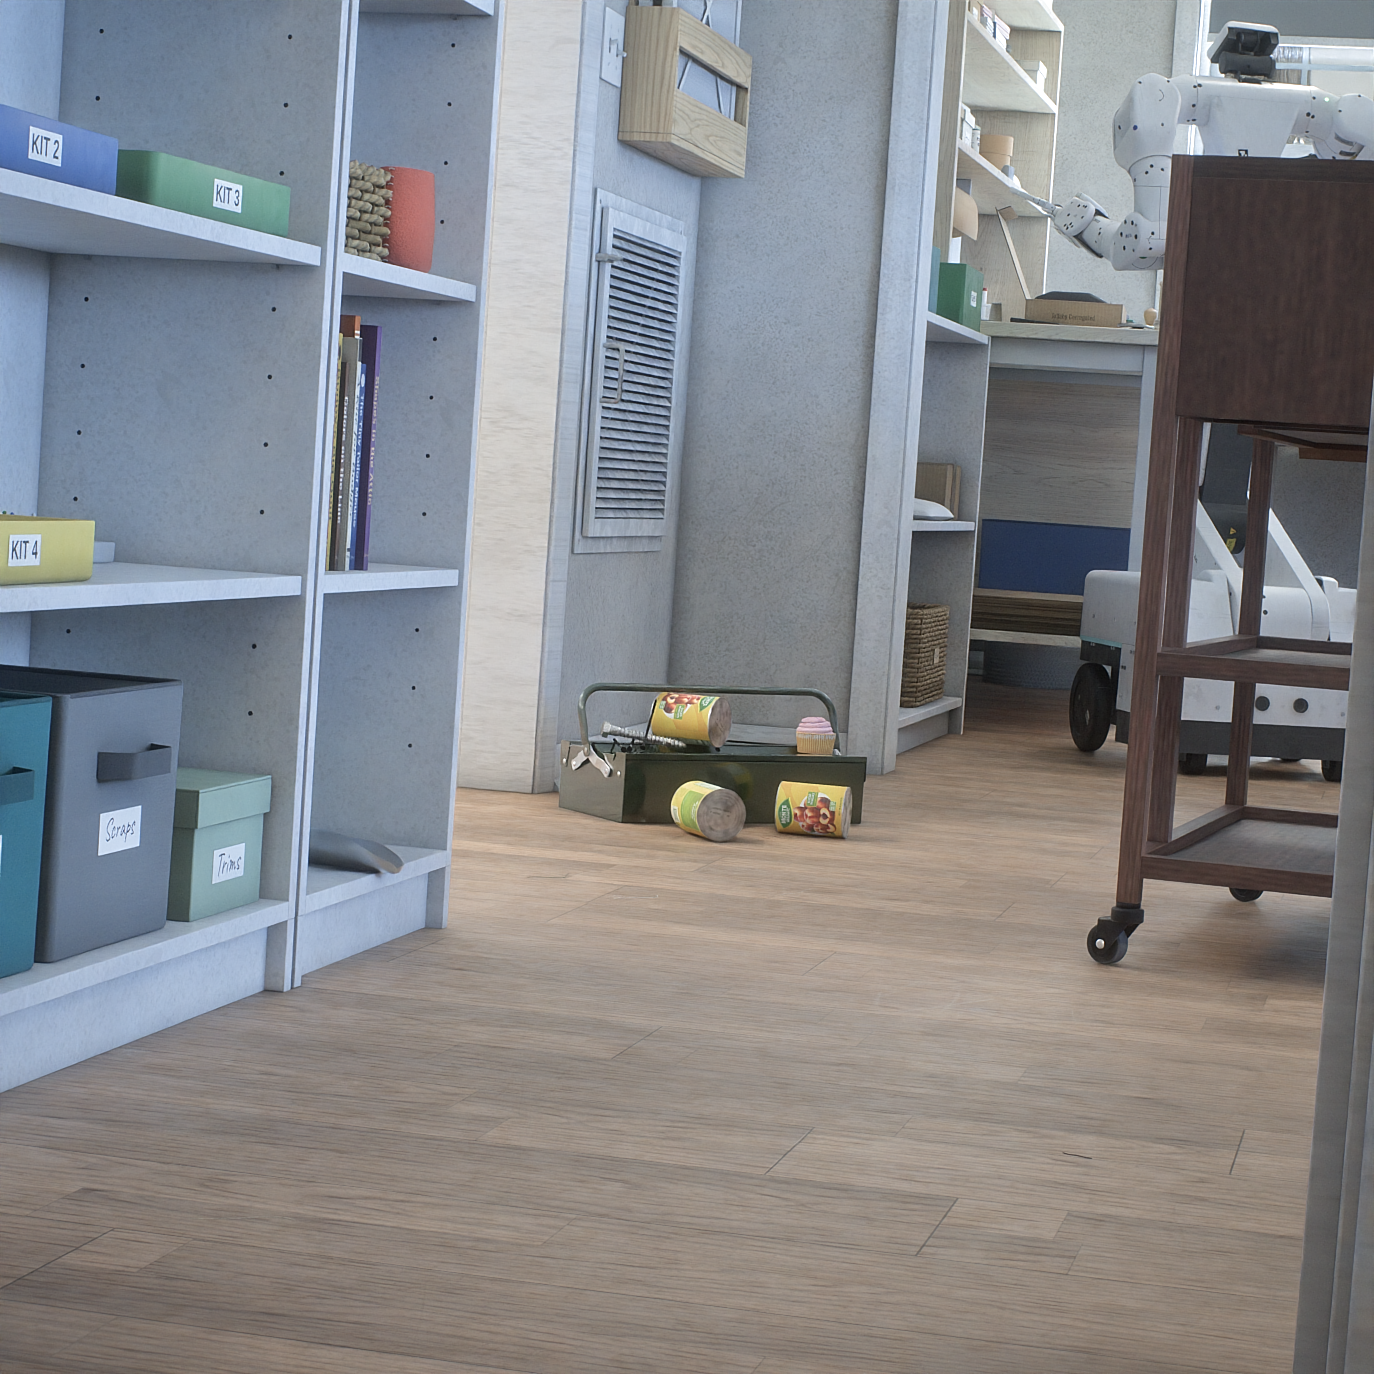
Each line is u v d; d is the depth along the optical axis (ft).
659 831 15.036
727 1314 6.410
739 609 18.969
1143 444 22.494
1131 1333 6.465
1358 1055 3.374
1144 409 22.479
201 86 9.787
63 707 8.316
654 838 14.733
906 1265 6.914
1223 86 21.164
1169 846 12.090
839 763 15.874
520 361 16.270
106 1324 6.030
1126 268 21.183
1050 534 24.668
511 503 16.320
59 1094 8.113
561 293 16.200
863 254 18.682
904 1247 7.078
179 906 9.282
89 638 9.969
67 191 7.925
